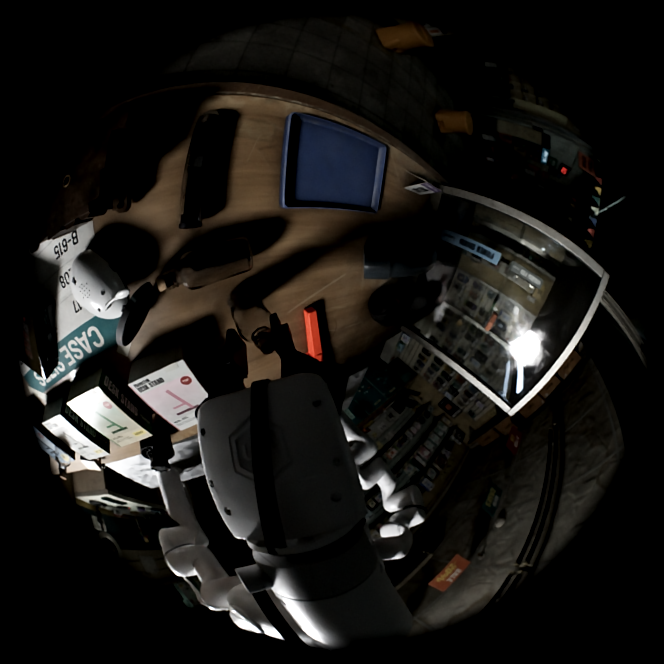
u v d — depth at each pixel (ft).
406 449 7.538
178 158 0.233
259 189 0.478
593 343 1.192
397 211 0.957
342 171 0.600
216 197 0.404
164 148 0.175
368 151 0.588
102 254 0.197
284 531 0.167
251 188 0.459
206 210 0.408
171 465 1.069
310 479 0.232
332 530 0.175
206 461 0.241
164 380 0.467
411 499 1.518
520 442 3.572
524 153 2.586
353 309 1.233
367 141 0.543
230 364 0.432
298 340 1.050
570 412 1.767
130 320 0.274
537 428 3.080
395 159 0.699
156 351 0.492
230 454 0.252
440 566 1.339
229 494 0.203
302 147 0.445
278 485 0.222
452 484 5.732
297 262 0.764
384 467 1.939
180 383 0.525
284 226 0.628
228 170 0.369
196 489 4.179
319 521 0.185
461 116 2.277
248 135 0.320
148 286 0.327
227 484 0.215
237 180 0.411
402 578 1.403
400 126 2.925
